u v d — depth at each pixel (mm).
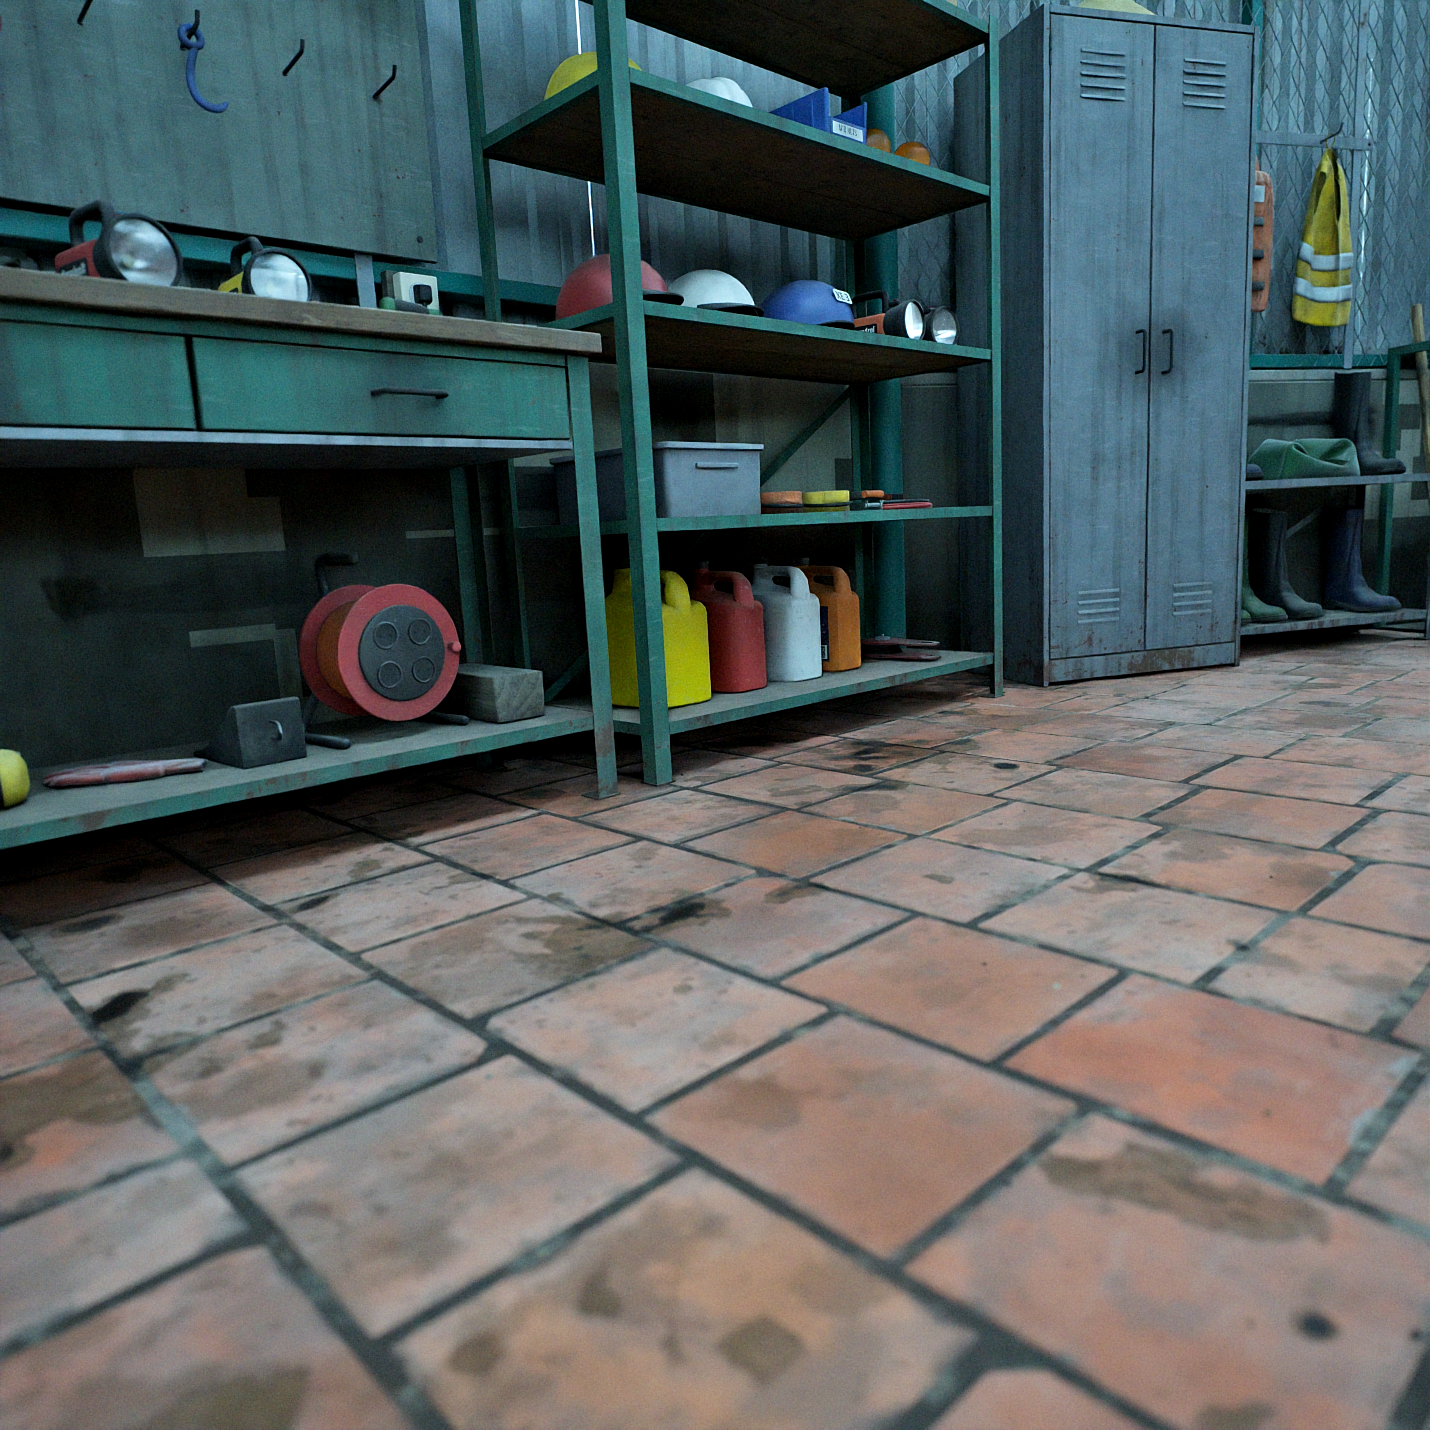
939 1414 584
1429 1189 749
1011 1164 807
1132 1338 628
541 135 2134
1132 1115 864
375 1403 609
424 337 1664
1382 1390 583
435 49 2278
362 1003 1153
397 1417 599
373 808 2027
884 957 1201
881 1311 661
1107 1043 979
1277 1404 577
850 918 1326
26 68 1706
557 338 1820
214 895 1550
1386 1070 908
